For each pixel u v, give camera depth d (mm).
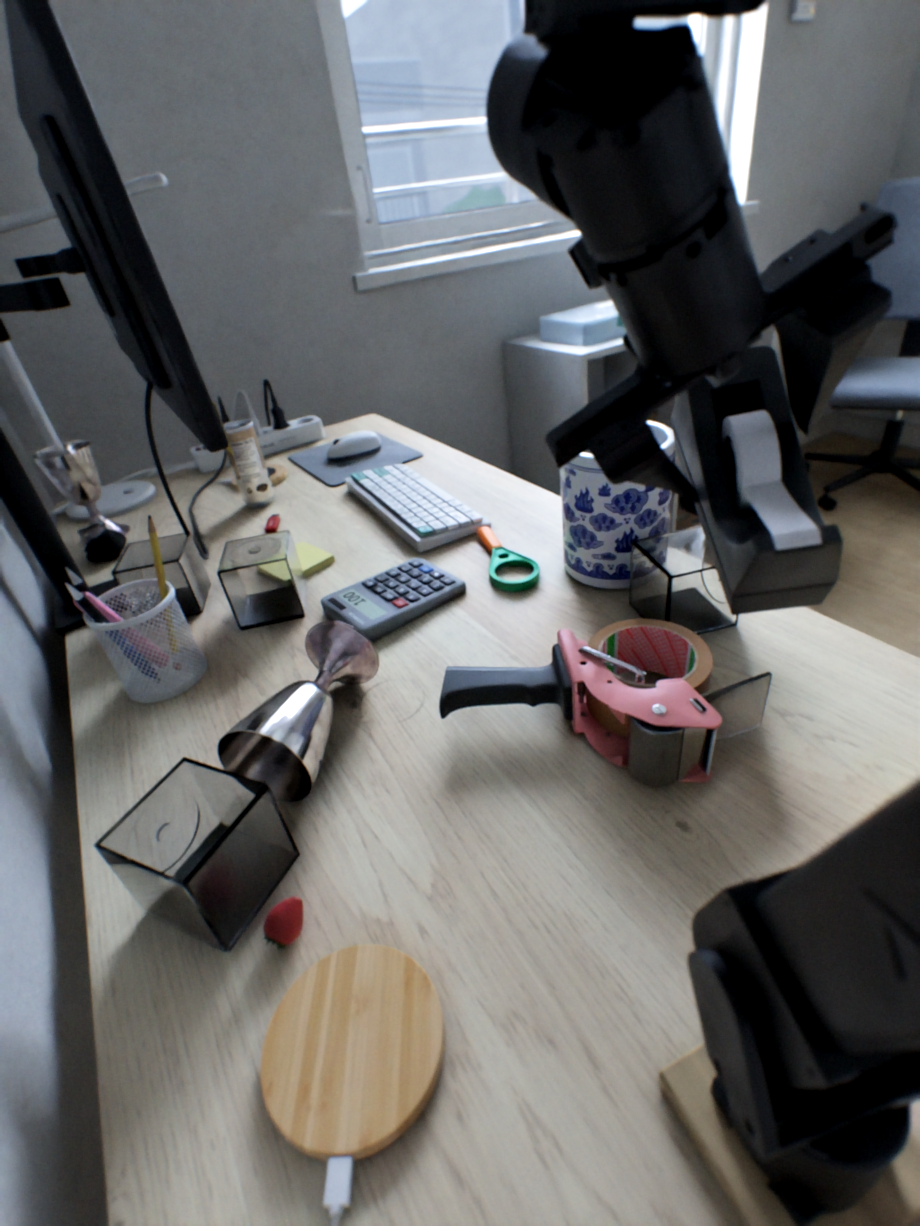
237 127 1250
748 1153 265
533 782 473
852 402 2032
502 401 1864
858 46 1999
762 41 1804
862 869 155
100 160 433
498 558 749
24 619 726
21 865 439
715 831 420
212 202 1281
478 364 1767
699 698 443
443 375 1725
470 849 431
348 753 522
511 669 521
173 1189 296
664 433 641
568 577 714
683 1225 265
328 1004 347
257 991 368
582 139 205
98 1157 370
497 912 391
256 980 373
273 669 634
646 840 420
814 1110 230
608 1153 288
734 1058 225
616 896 390
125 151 1177
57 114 447
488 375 1800
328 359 1541
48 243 1175
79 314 1245
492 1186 283
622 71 211
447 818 455
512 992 350
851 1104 231
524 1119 302
